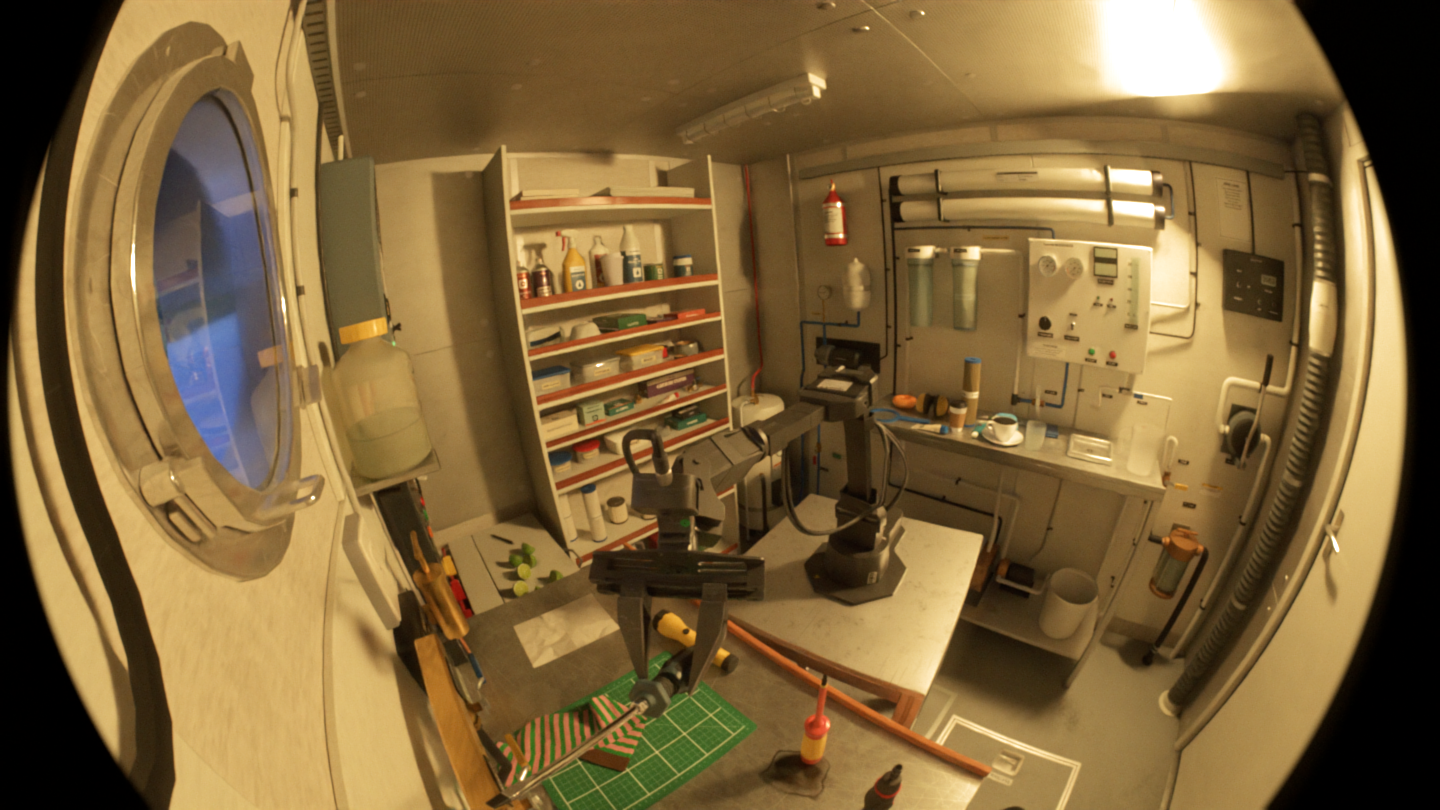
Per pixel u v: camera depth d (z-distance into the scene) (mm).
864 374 635
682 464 414
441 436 1409
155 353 65
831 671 614
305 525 254
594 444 1685
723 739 472
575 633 694
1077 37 489
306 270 401
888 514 907
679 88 1060
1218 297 682
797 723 487
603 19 639
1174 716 560
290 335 276
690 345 1915
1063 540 1308
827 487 2288
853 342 1945
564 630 700
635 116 1257
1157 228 790
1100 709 811
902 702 526
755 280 2309
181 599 61
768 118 1382
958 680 1221
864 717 473
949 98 1055
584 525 1828
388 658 300
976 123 1236
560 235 1439
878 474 2011
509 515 1634
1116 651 1008
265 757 60
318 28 246
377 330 466
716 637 294
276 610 145
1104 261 943
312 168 427
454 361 1409
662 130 1445
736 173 2148
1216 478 748
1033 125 1071
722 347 1875
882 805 294
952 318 1555
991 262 1368
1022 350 1353
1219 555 709
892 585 742
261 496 150
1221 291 667
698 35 754
